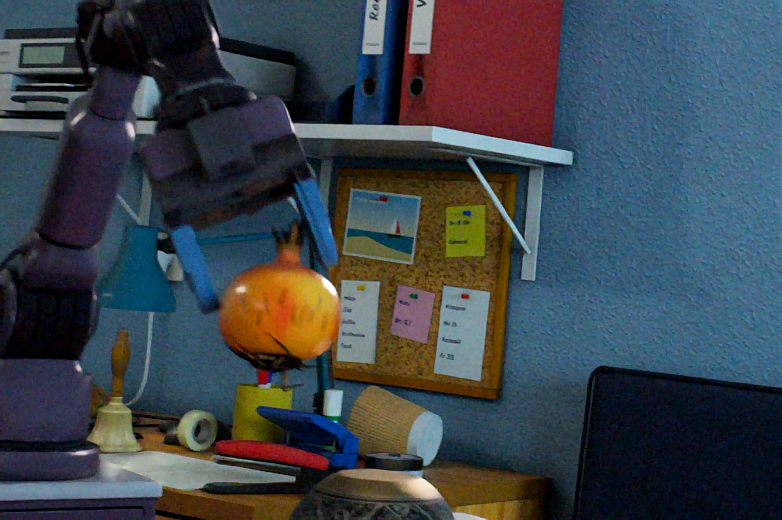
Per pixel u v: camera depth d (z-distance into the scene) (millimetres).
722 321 2277
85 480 1494
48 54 2670
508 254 2492
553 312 2441
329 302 1038
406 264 2604
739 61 2316
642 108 2398
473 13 2304
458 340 2523
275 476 2174
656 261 2350
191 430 2375
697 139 2338
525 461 2435
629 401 2214
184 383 2863
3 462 1464
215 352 2831
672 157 2358
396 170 2637
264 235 2514
